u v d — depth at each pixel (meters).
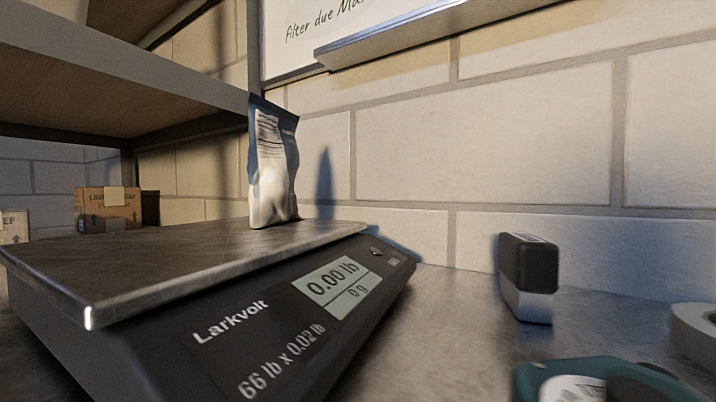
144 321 0.120
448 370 0.160
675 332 0.183
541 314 0.213
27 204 1.282
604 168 0.288
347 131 0.476
